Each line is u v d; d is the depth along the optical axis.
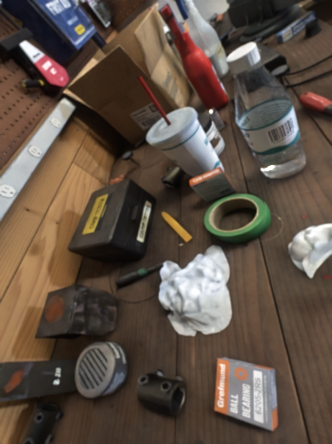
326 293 0.262
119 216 0.428
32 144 0.540
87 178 0.693
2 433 0.351
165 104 0.666
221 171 0.385
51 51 0.722
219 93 0.595
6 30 0.625
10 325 0.407
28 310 0.439
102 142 0.816
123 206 0.444
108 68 0.576
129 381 0.330
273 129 0.296
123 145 0.887
